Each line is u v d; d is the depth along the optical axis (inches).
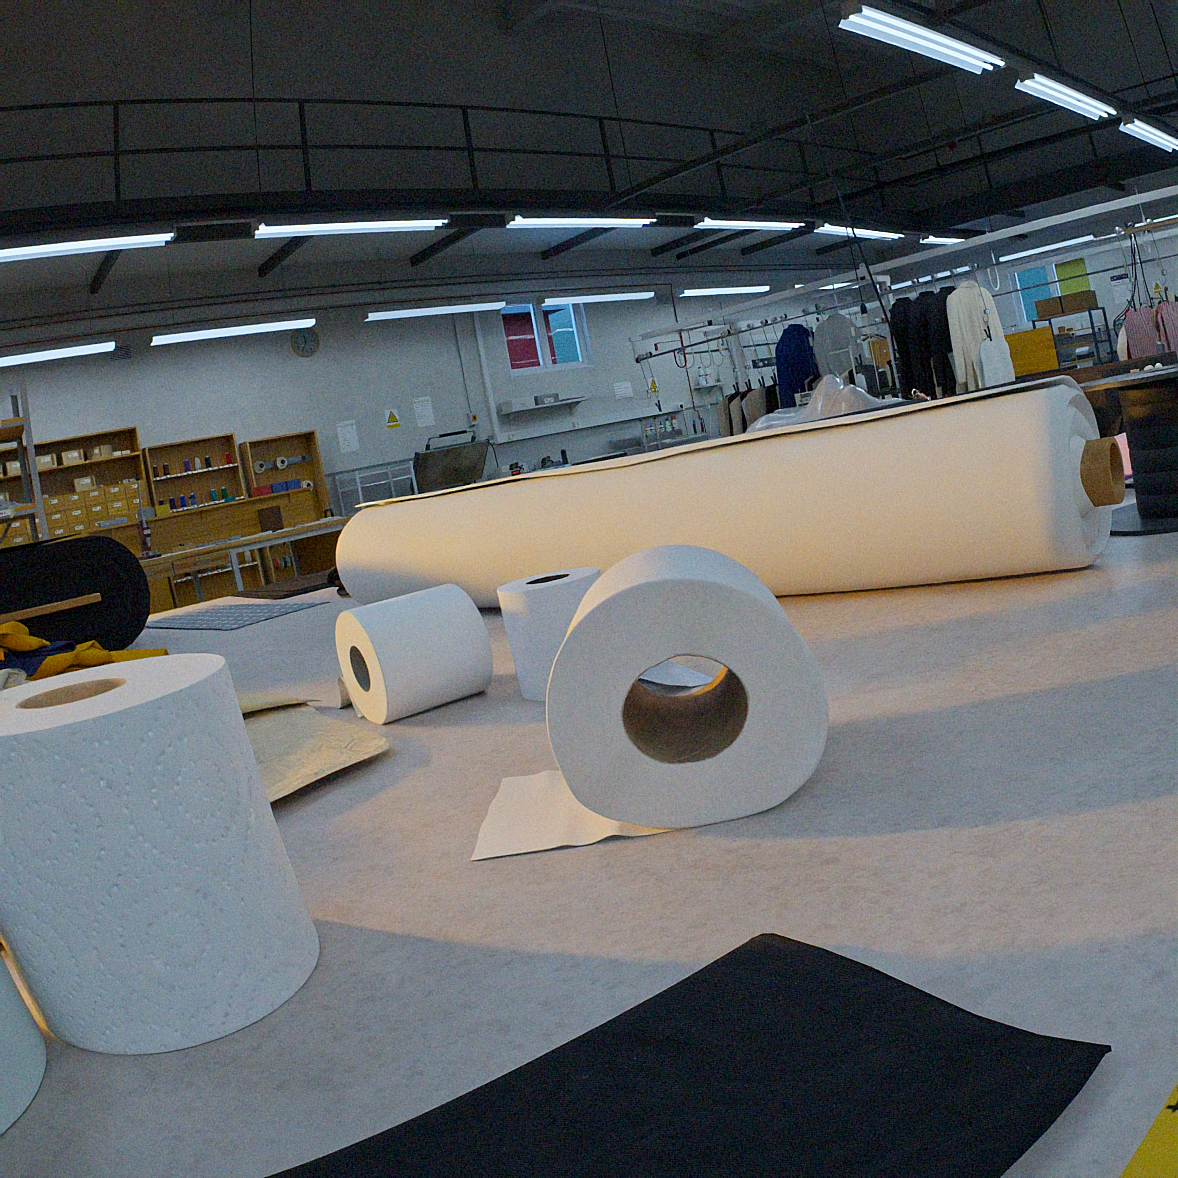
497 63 421.48
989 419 24.52
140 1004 7.70
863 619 24.96
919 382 268.71
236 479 312.87
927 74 226.01
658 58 501.54
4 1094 5.77
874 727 16.45
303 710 23.73
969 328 262.83
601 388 445.26
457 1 407.28
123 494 270.95
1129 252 519.88
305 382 339.20
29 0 256.53
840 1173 5.43
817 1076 6.80
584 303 444.08
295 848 14.41
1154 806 10.66
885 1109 6.15
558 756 13.36
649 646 13.45
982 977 8.09
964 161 374.71
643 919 10.81
